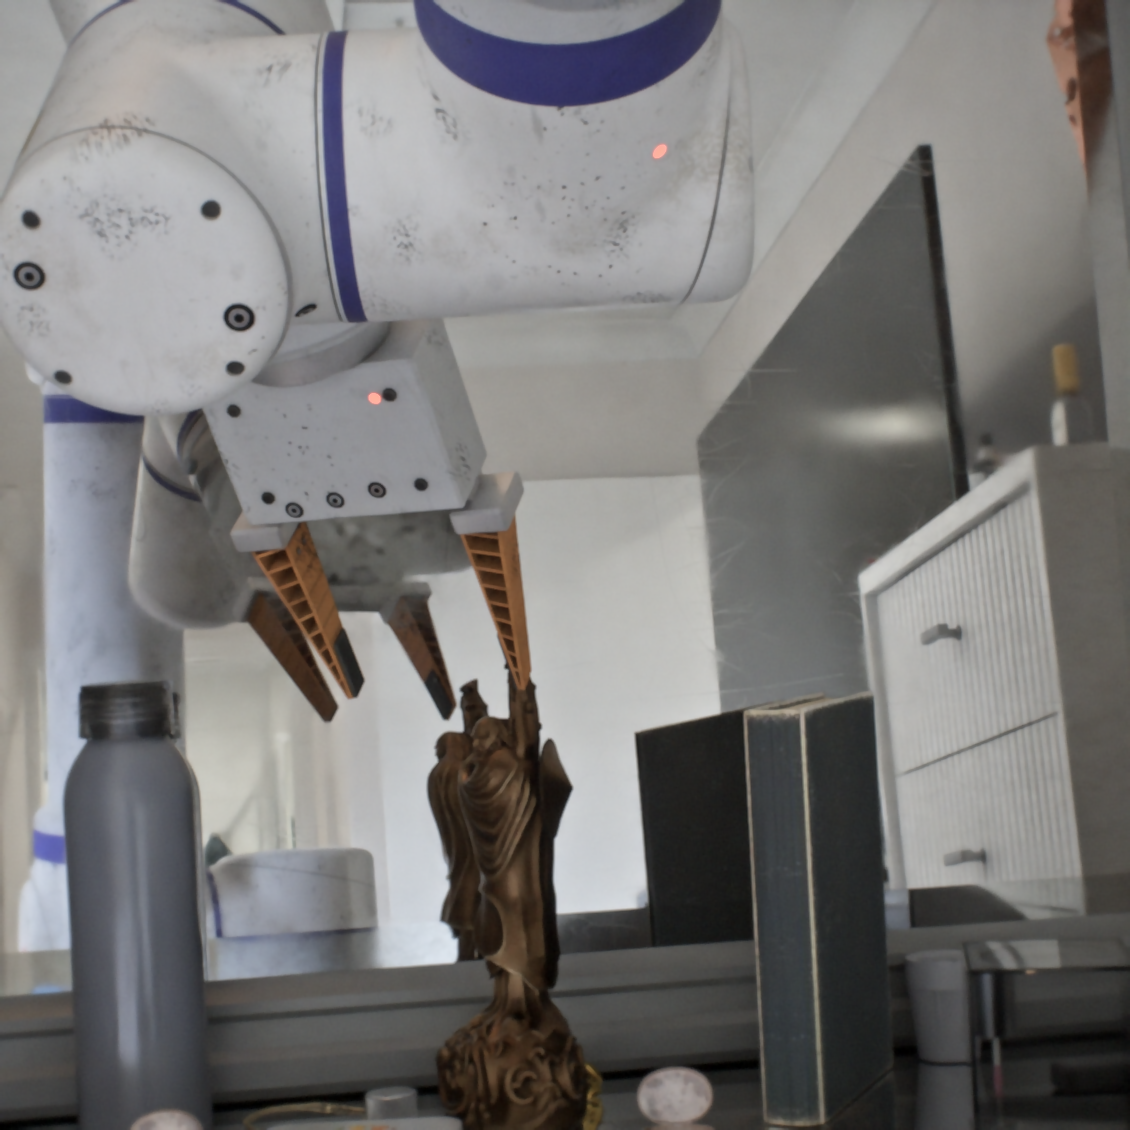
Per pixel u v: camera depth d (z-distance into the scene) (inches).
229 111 29.93
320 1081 47.67
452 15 27.43
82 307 29.36
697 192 29.91
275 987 48.13
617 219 29.89
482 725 44.76
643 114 28.45
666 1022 48.86
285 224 29.55
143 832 44.39
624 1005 48.92
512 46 27.29
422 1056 48.00
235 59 30.54
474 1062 44.16
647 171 29.35
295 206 29.81
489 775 44.45
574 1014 48.74
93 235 28.80
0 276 29.18
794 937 43.38
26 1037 47.22
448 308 31.33
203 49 30.82
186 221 28.70
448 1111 44.47
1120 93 52.79
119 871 44.30
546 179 29.16
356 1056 47.82
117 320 29.47
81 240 28.84
